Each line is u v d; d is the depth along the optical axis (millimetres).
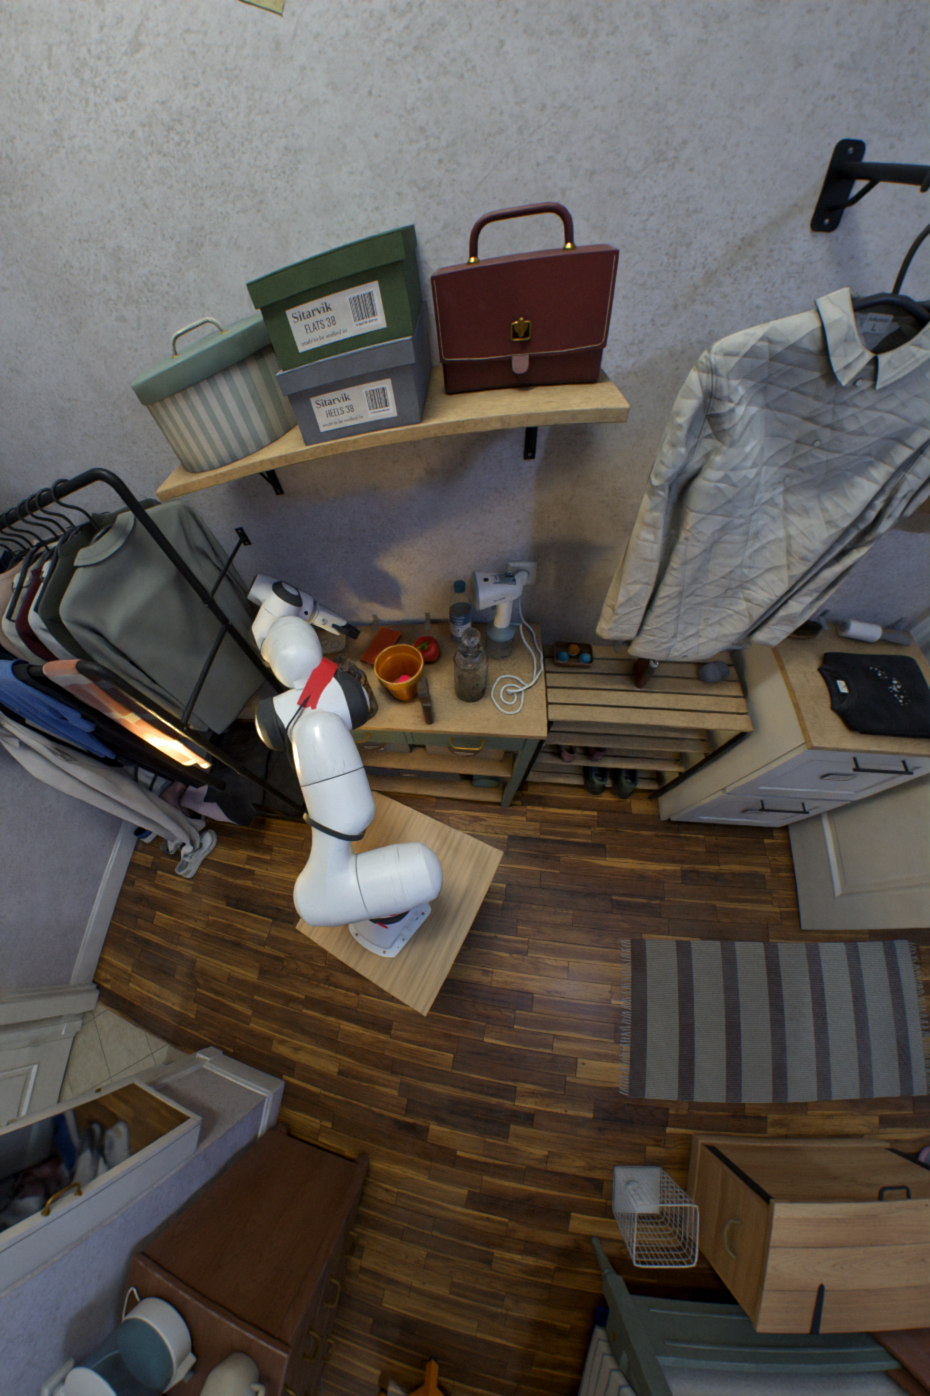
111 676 655
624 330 433
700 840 1317
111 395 669
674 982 1130
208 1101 1103
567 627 1101
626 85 179
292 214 378
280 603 863
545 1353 656
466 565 981
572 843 1478
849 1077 765
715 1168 737
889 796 772
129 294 486
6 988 1344
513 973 1326
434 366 560
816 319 233
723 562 562
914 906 635
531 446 642
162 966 1719
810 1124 755
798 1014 926
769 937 1078
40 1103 1402
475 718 1007
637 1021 1115
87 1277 451
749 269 298
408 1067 1268
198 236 407
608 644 1120
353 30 179
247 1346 416
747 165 202
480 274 325
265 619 887
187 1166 784
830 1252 393
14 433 752
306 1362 541
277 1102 1281
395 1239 973
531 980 1296
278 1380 373
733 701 898
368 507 876
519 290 329
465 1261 884
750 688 891
